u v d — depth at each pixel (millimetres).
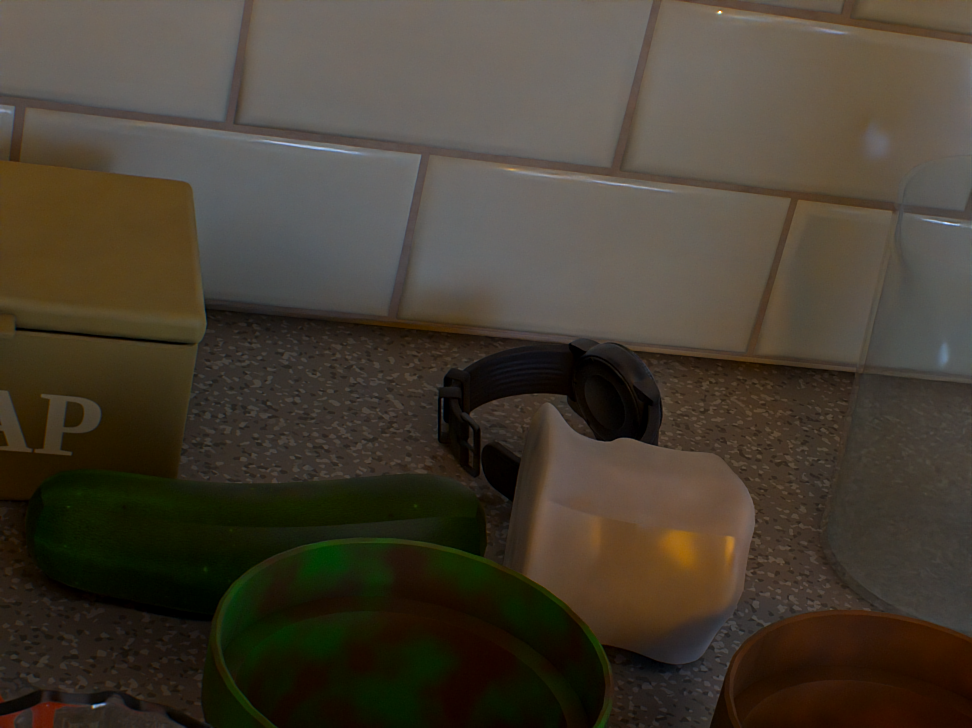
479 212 987
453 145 969
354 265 988
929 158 1019
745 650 718
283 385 956
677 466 836
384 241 985
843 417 1039
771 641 733
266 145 952
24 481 844
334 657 727
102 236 856
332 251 982
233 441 914
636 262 1015
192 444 906
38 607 804
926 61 994
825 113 997
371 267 990
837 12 975
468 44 947
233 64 933
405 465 928
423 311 1005
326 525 806
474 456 925
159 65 925
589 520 814
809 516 965
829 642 751
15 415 829
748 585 914
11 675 772
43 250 838
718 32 967
